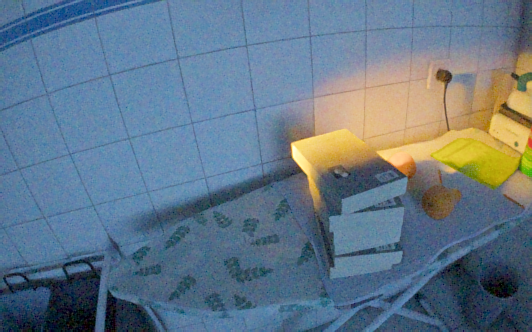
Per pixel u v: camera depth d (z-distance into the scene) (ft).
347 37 2.321
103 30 1.810
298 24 2.171
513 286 3.486
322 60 2.362
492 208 1.920
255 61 2.223
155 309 3.201
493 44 2.757
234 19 2.033
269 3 2.040
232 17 2.022
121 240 2.639
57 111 1.957
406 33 2.436
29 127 1.933
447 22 2.485
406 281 1.621
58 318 2.292
